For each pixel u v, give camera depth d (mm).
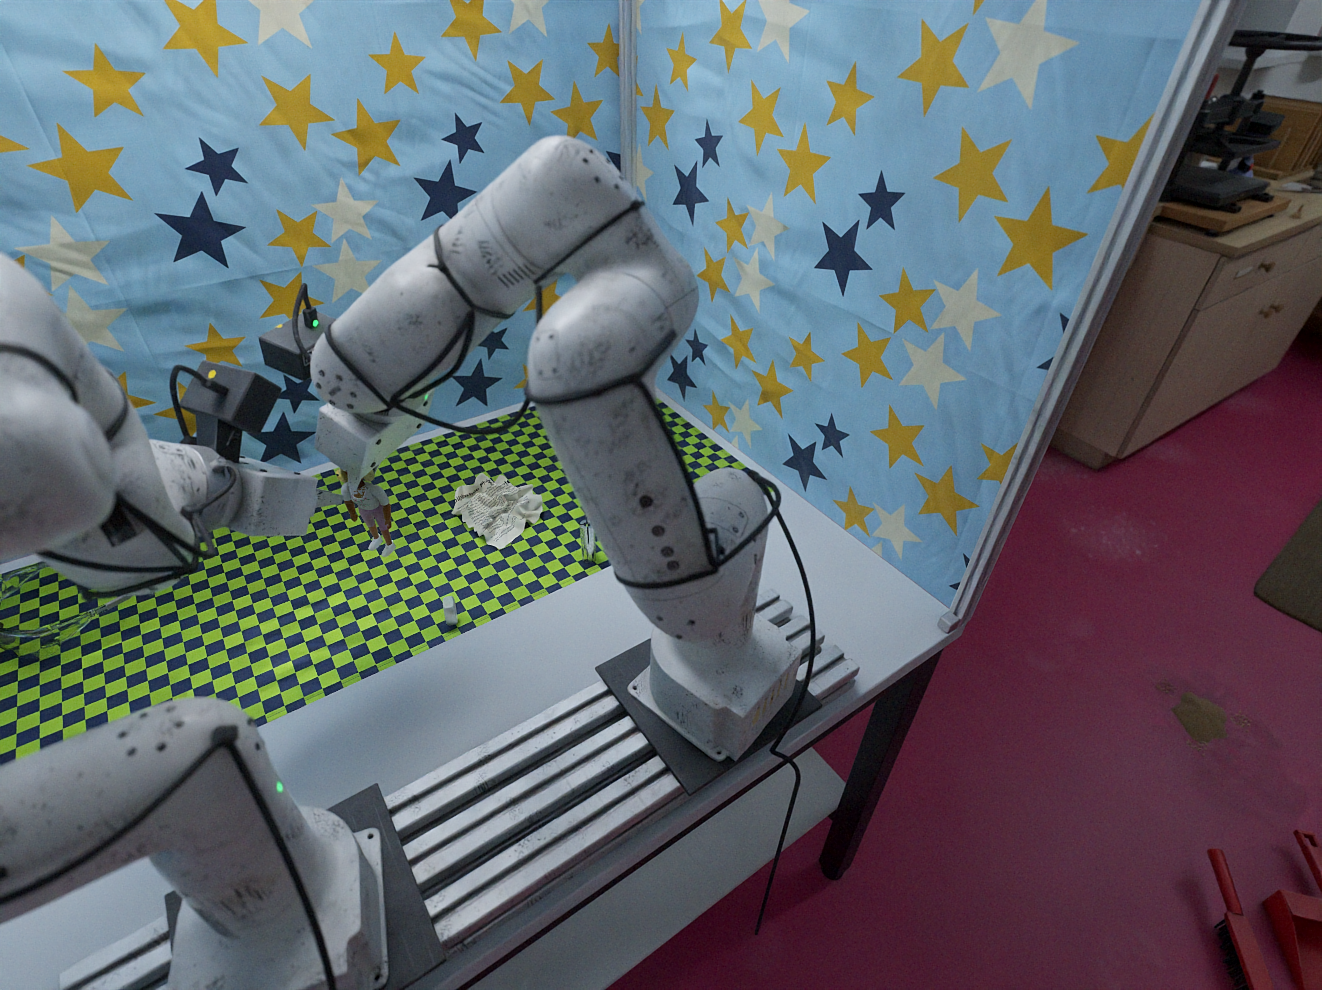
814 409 1002
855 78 765
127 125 787
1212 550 2117
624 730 722
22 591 906
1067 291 657
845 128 797
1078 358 656
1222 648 1820
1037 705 1671
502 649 850
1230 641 1839
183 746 391
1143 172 562
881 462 930
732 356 1120
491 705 788
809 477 1064
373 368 526
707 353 1174
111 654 831
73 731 751
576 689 807
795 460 1078
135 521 438
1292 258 2239
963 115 681
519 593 922
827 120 814
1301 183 2432
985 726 1623
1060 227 643
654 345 438
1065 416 2453
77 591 908
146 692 791
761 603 864
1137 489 2349
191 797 390
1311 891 1352
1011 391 739
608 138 1125
